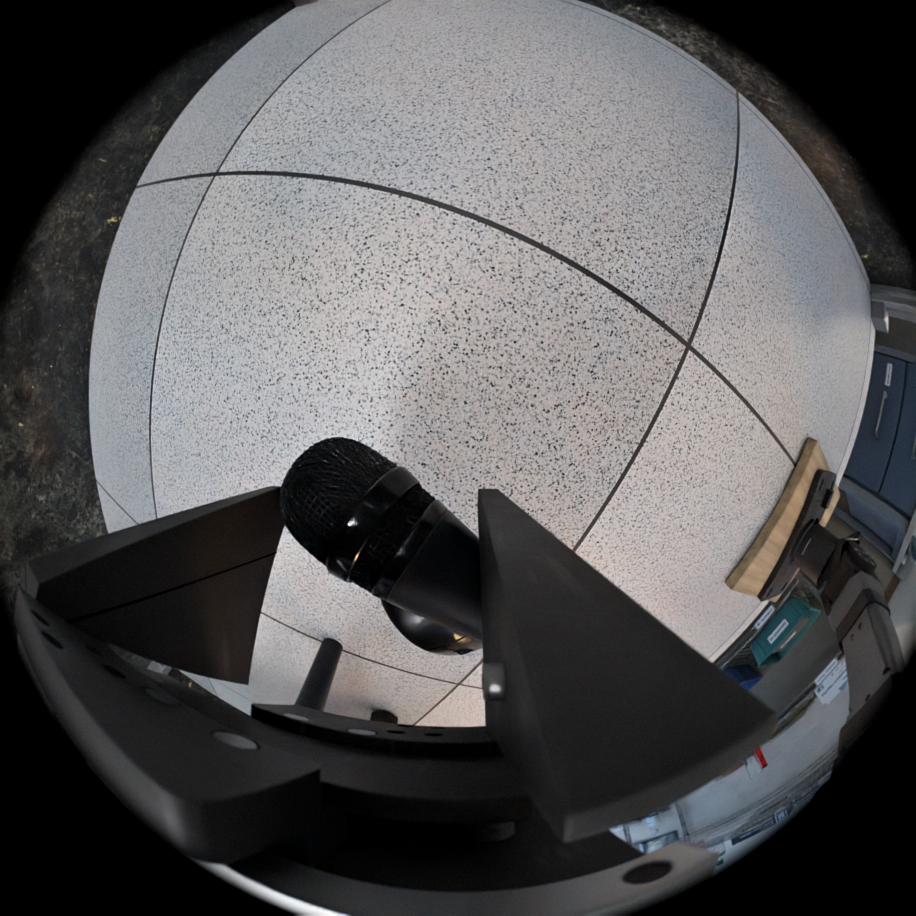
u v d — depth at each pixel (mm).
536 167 133
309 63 74
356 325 168
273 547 92
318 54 69
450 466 198
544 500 207
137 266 132
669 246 146
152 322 155
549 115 114
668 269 152
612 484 203
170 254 136
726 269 146
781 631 536
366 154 127
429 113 115
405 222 147
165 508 216
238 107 84
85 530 185
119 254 120
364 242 151
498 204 143
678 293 157
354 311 165
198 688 384
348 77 92
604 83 92
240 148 109
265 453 195
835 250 104
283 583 238
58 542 120
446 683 288
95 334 146
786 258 131
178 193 113
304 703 181
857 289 112
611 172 130
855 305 123
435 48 82
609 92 97
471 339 172
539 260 155
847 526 554
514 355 175
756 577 231
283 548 224
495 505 80
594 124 114
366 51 77
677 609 256
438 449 195
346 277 158
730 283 150
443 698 303
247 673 61
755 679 608
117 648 217
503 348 174
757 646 604
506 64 92
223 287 153
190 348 166
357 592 237
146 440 191
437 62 91
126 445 192
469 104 112
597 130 116
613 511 211
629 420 188
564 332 170
